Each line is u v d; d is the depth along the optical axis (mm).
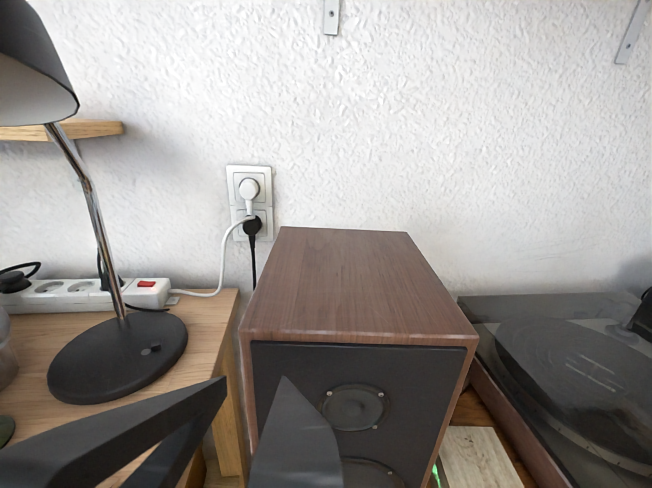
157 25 413
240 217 538
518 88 511
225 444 688
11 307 475
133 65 429
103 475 68
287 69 456
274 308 234
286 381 120
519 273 697
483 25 463
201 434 110
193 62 437
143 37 416
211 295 540
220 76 449
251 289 623
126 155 480
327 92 477
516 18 464
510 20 464
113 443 71
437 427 255
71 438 69
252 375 229
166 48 425
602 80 523
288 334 212
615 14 479
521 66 496
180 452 97
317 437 70
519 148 560
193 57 434
